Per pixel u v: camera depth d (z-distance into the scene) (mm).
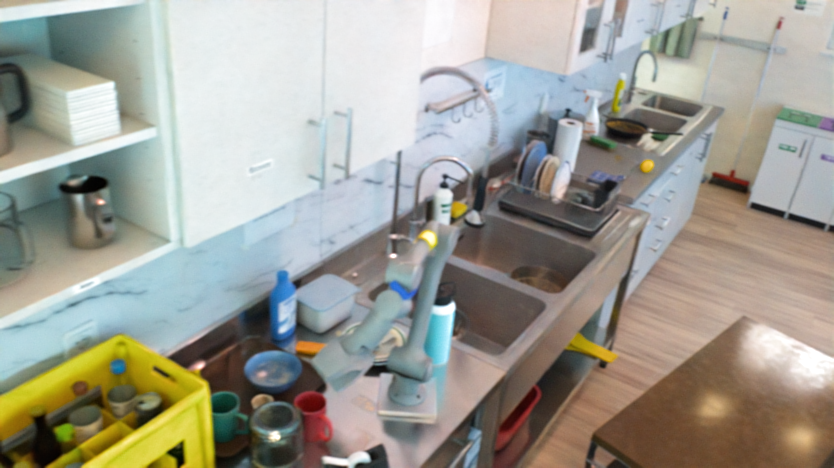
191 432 1531
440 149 2815
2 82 1187
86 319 1628
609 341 3380
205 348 1976
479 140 3090
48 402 1536
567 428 3125
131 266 1275
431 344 2039
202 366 1983
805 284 4447
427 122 2659
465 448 2059
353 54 1589
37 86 1132
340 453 1742
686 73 5687
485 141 3145
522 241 2985
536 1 2686
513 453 2685
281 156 1494
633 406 2617
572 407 3250
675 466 2365
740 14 5323
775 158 5158
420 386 1931
